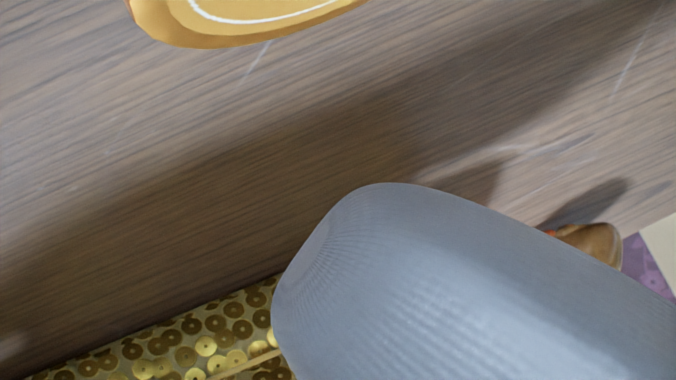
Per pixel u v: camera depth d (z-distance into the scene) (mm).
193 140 416
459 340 143
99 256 453
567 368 143
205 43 324
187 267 490
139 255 465
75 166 399
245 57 390
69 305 474
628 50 499
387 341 145
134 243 456
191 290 508
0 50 337
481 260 144
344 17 395
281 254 516
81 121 380
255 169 450
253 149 438
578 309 145
